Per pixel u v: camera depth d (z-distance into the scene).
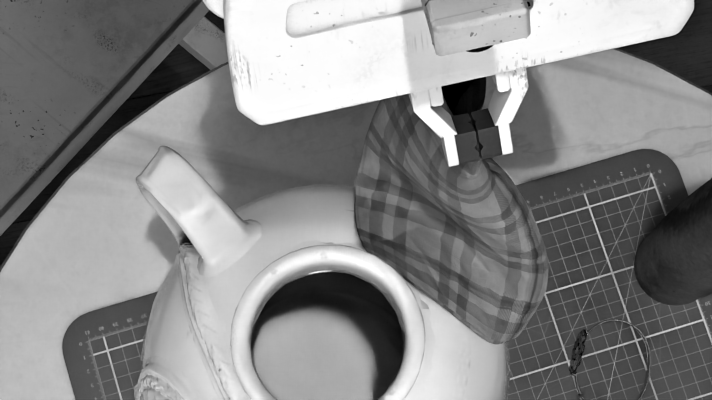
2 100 1.073
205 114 1.084
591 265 1.065
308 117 1.085
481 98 0.731
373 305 1.040
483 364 0.822
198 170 1.075
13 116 1.071
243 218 0.839
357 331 1.041
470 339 0.815
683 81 1.098
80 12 1.088
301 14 0.634
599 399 1.046
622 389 1.047
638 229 1.071
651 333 1.056
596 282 1.063
